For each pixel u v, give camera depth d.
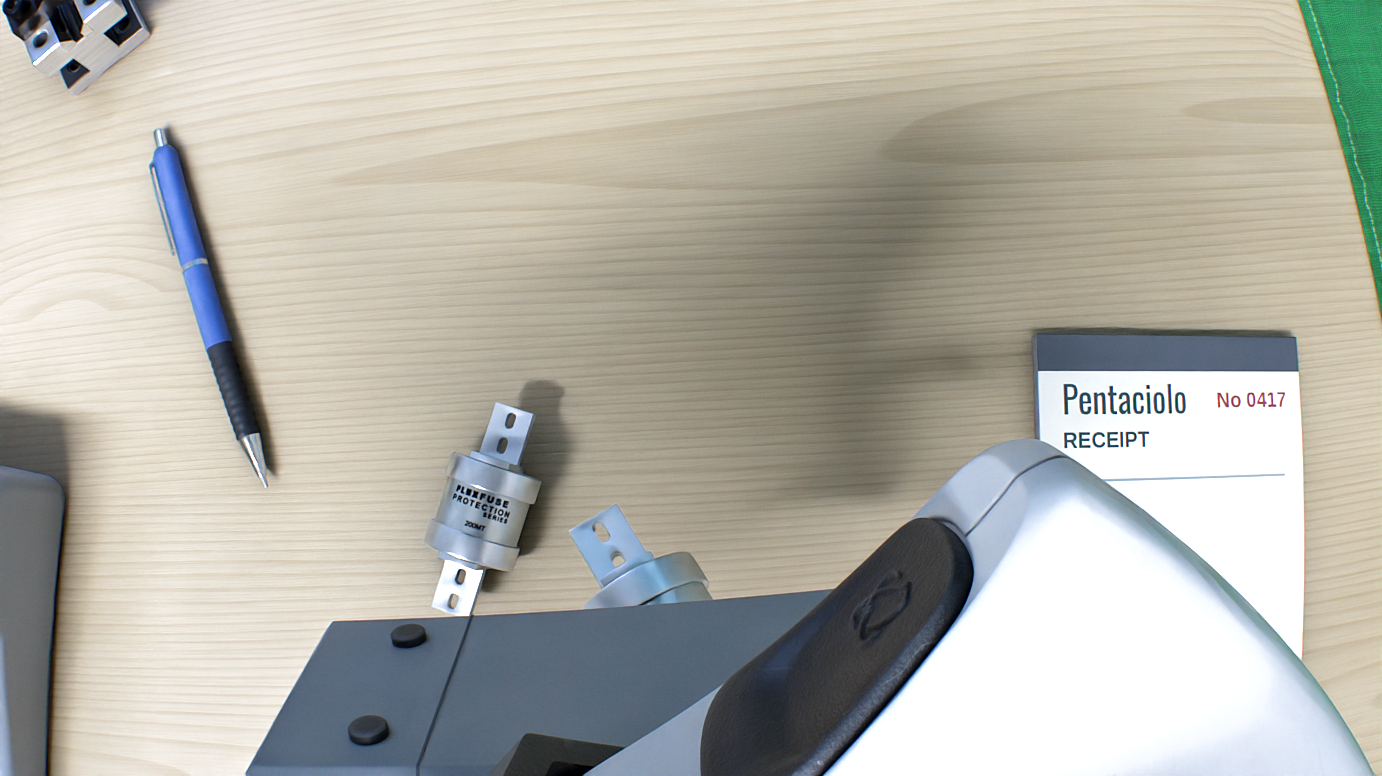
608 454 0.351
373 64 0.373
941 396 0.348
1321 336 0.344
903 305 0.353
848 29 0.366
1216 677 0.085
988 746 0.081
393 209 0.365
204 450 0.357
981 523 0.091
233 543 0.352
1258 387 0.337
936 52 0.364
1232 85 0.358
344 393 0.357
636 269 0.358
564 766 0.115
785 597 0.183
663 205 0.361
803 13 0.368
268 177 0.369
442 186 0.365
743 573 0.344
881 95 0.362
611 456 0.351
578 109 0.367
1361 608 0.330
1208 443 0.336
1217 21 0.361
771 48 0.366
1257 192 0.352
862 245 0.356
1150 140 0.356
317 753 0.143
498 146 0.366
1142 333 0.348
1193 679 0.085
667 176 0.362
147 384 0.361
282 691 0.345
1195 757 0.085
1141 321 0.348
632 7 0.371
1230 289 0.348
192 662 0.348
